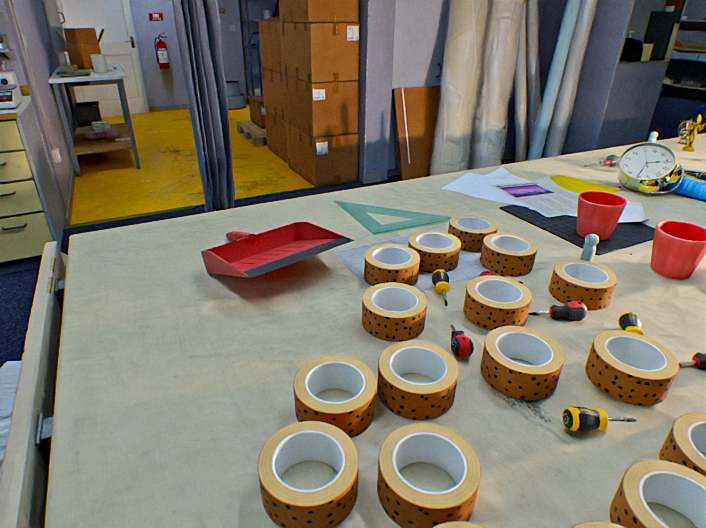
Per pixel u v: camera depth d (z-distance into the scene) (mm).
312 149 3870
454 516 471
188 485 537
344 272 986
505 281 849
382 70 3693
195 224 1214
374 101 3779
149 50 6818
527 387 642
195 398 661
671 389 673
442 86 3756
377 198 1384
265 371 712
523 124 4188
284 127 4474
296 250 969
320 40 3486
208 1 2904
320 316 843
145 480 542
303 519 472
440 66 3930
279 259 890
